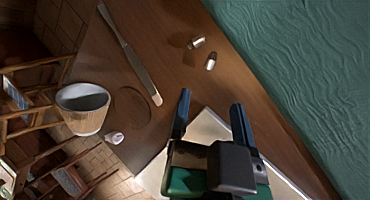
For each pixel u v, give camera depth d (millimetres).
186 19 212
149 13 229
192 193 78
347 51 157
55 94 265
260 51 187
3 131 780
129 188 1945
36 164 1947
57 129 2088
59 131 2087
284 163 239
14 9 1236
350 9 145
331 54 163
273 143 233
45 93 1797
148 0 222
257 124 231
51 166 2059
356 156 190
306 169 229
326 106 182
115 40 273
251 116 230
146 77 274
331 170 209
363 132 178
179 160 88
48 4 1253
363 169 193
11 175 1056
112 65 299
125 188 1987
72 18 1212
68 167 1408
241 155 83
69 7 1180
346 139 187
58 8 1228
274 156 241
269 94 204
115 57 288
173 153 90
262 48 184
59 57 1072
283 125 217
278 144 231
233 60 209
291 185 231
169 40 234
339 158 199
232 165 77
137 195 1936
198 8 201
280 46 177
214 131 245
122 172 1856
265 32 177
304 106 191
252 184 73
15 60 1213
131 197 2021
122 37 258
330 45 160
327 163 208
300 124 202
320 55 166
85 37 298
